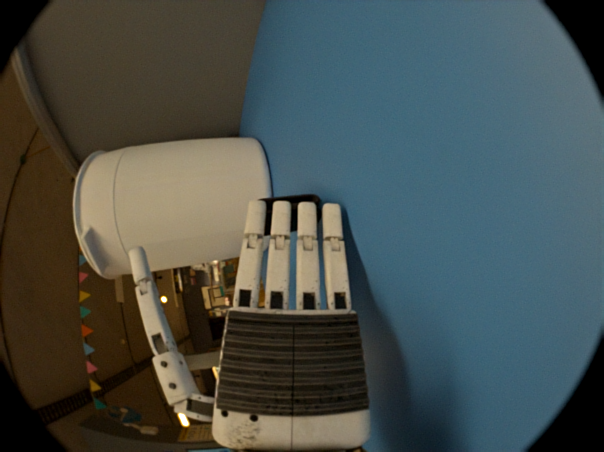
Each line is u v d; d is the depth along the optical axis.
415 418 0.094
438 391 0.083
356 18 0.111
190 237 0.328
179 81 0.440
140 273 0.120
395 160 0.119
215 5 0.275
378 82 0.116
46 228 1.057
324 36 0.156
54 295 0.997
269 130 0.359
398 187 0.121
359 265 0.168
